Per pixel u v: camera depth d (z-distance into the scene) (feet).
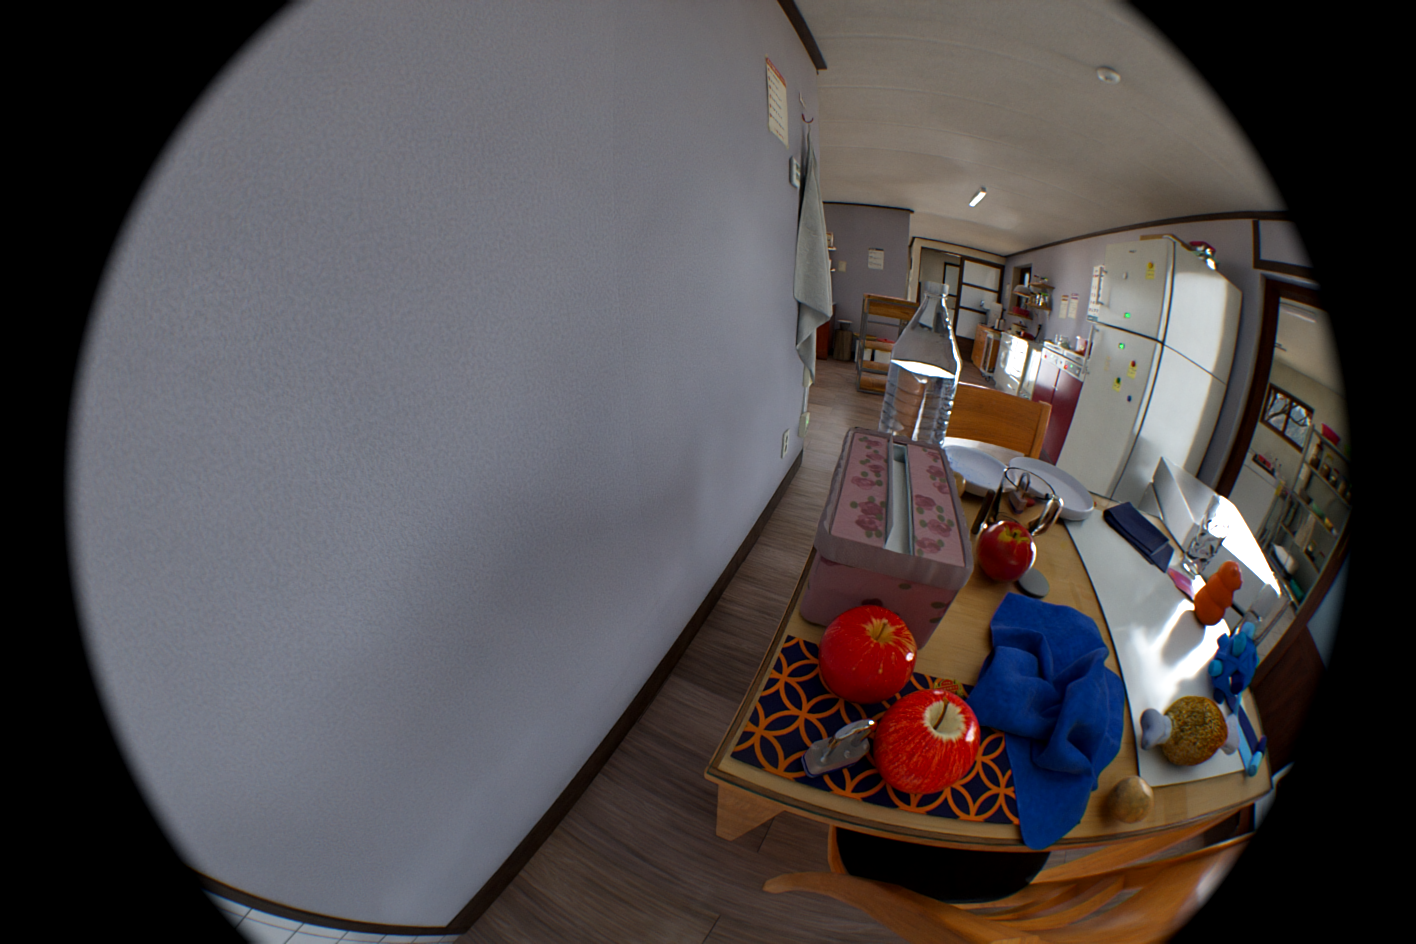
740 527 4.297
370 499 0.798
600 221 1.303
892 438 1.296
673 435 2.399
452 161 0.644
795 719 0.797
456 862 1.035
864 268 13.512
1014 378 10.868
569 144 0.975
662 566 2.708
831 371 13.438
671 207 1.677
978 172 5.347
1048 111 1.751
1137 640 0.706
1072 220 5.266
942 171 6.154
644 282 1.708
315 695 0.587
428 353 0.872
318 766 0.519
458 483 1.100
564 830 1.932
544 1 0.411
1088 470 4.646
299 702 0.522
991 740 0.637
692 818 2.125
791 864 1.743
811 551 1.356
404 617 0.948
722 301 2.526
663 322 1.962
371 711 0.789
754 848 1.889
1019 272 13.216
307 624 0.598
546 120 0.829
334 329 0.568
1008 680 0.690
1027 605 0.970
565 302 1.313
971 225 10.582
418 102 0.415
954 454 1.918
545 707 1.745
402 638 0.940
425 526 1.002
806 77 2.771
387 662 0.876
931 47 1.688
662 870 1.729
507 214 0.920
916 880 0.775
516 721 1.534
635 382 1.893
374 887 0.488
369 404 0.737
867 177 8.325
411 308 0.766
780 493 5.802
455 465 1.074
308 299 0.463
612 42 0.787
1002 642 0.871
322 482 0.640
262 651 0.432
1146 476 3.322
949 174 6.190
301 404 0.537
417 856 0.810
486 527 1.251
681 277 1.983
